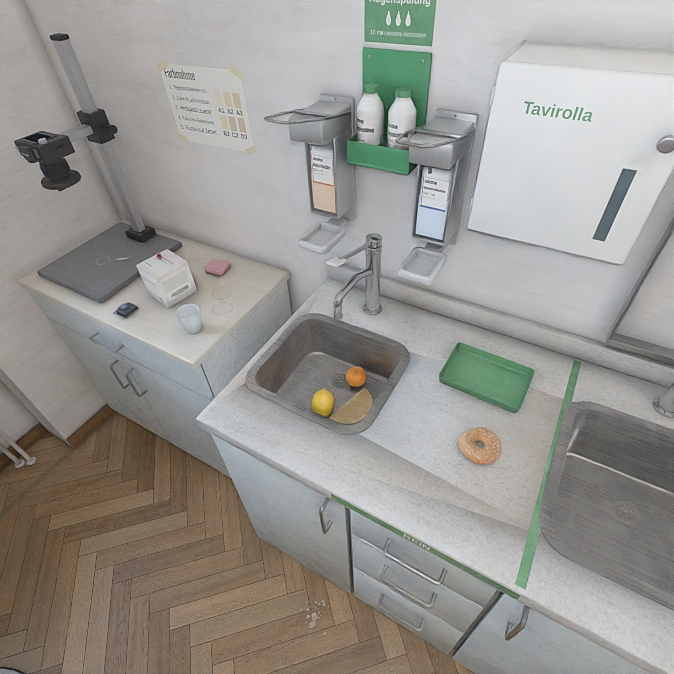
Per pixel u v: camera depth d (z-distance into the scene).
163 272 1.333
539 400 1.033
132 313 1.384
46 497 1.874
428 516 0.851
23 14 1.346
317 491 0.935
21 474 1.957
